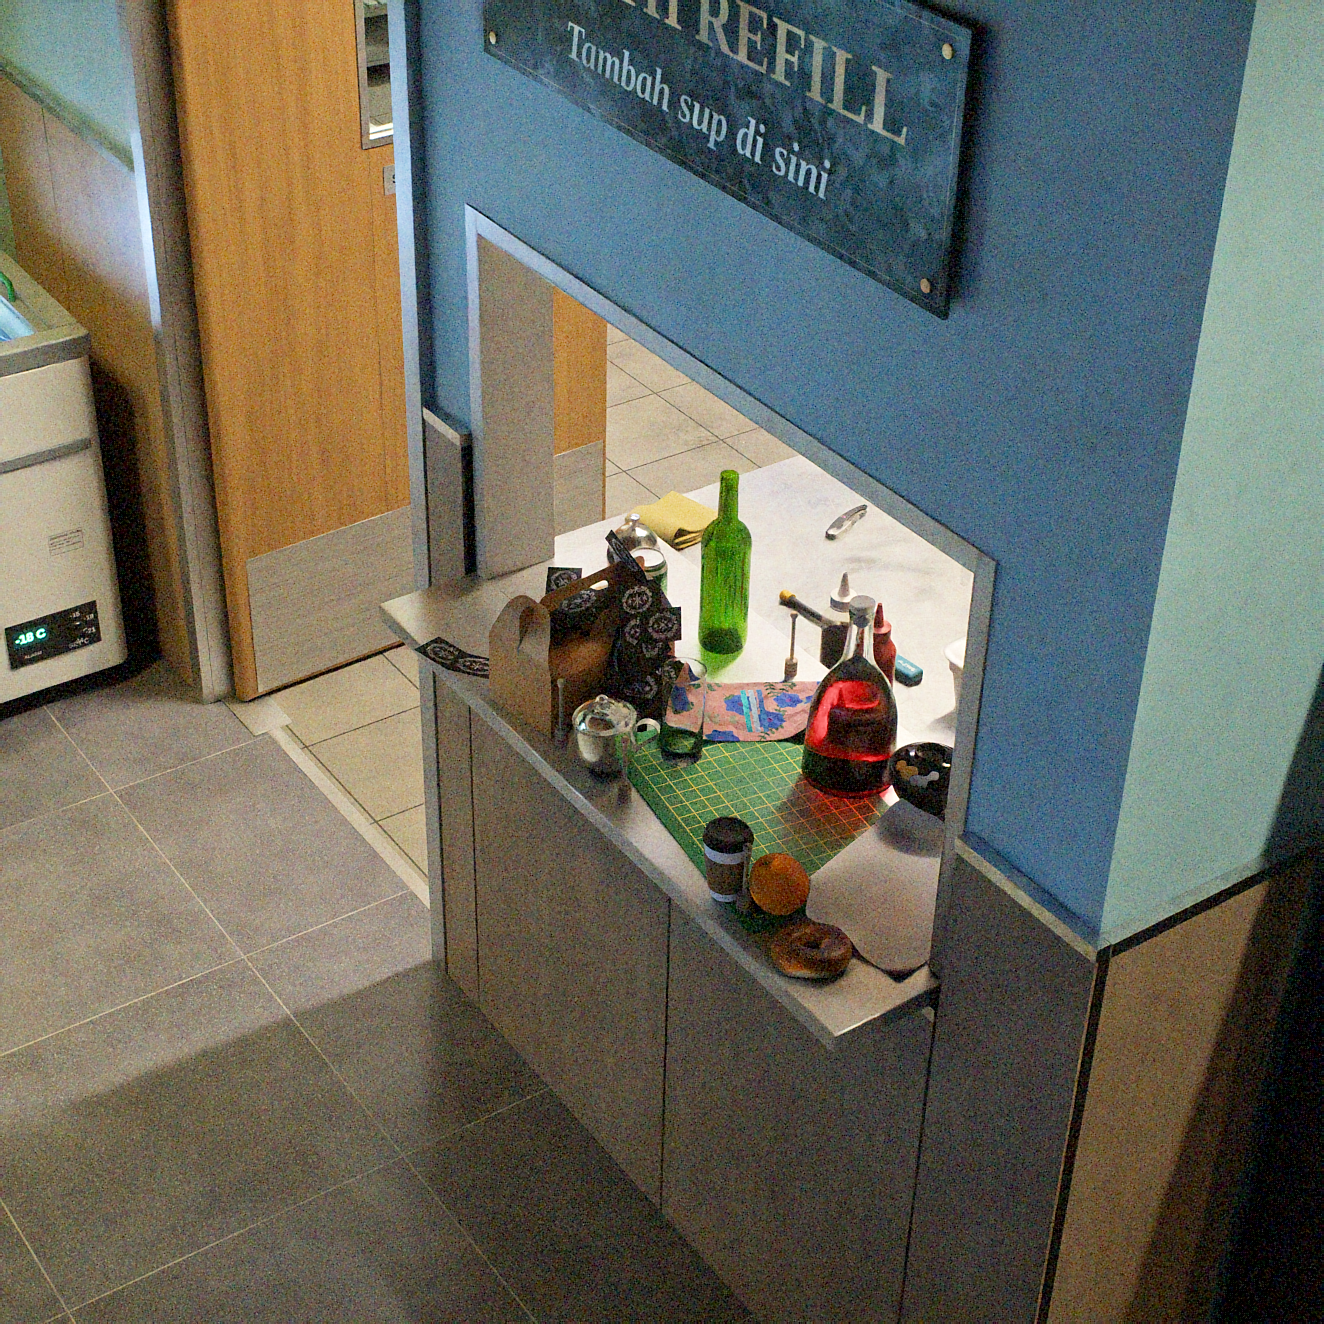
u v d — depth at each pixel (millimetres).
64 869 4569
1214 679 2540
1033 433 2481
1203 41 2111
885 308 2627
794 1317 3579
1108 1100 2824
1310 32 2107
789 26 2569
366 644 5148
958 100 2374
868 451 2741
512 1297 3725
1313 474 2456
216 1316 3682
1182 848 2675
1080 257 2335
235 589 4859
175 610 4998
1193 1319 3277
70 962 4350
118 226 4549
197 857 4607
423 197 3471
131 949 4382
